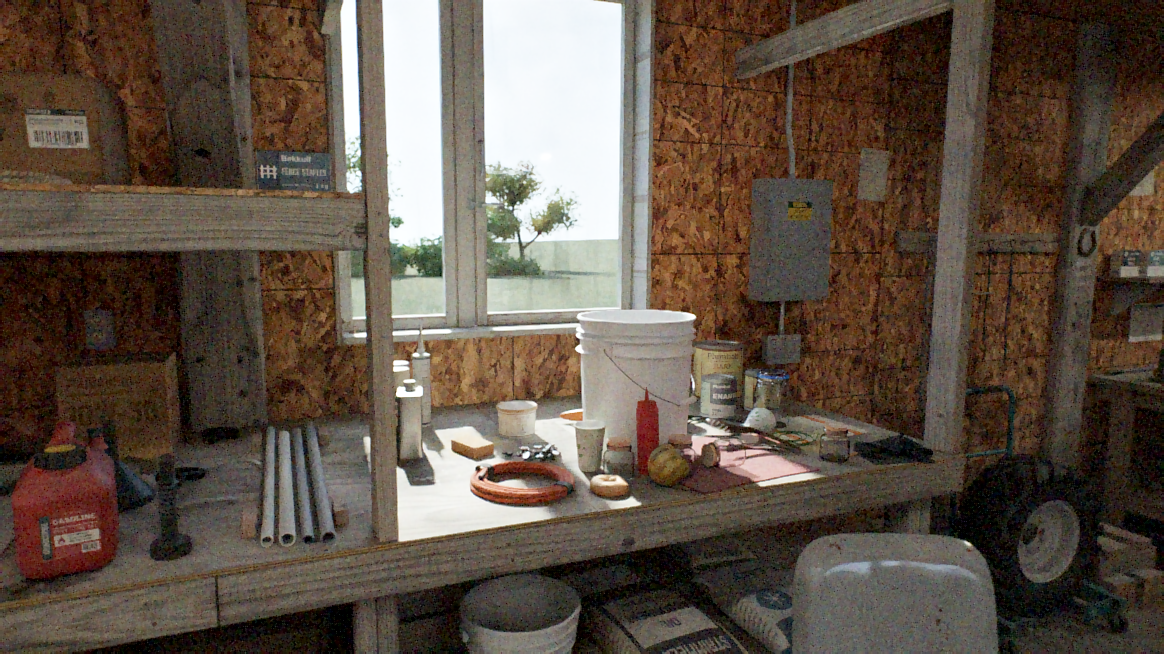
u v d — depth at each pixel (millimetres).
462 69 2398
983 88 1761
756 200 2743
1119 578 3055
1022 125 3294
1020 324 3452
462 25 2381
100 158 1468
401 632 1880
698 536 1587
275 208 1189
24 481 1163
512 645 1556
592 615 1954
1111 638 2850
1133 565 3114
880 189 3011
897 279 3114
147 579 1175
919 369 3116
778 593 2021
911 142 3050
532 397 2523
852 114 2913
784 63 2437
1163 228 3791
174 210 1133
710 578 2165
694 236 2697
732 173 2728
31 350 1944
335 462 1789
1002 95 3222
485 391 2454
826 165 2894
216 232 1160
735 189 2742
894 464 1799
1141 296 3569
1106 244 3627
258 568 1236
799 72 2789
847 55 2867
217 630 1578
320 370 2238
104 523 1199
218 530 1372
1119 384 3528
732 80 2679
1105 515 3647
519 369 2492
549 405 2410
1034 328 3494
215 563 1234
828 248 2769
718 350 2442
